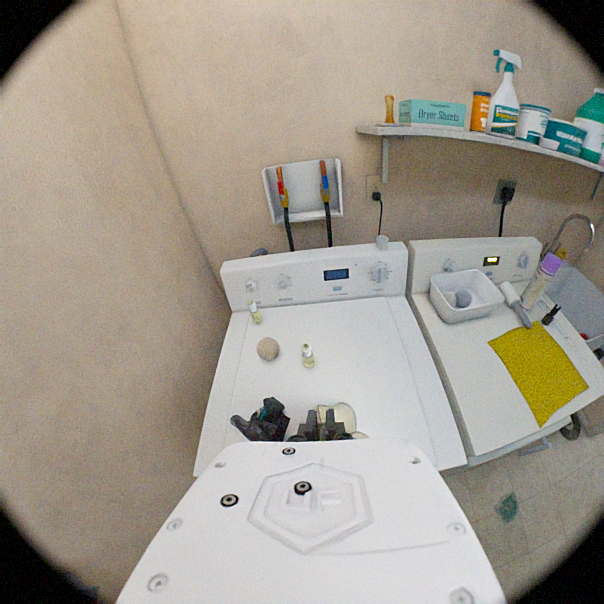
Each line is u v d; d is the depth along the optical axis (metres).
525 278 0.685
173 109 0.497
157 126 0.526
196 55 0.390
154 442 0.460
